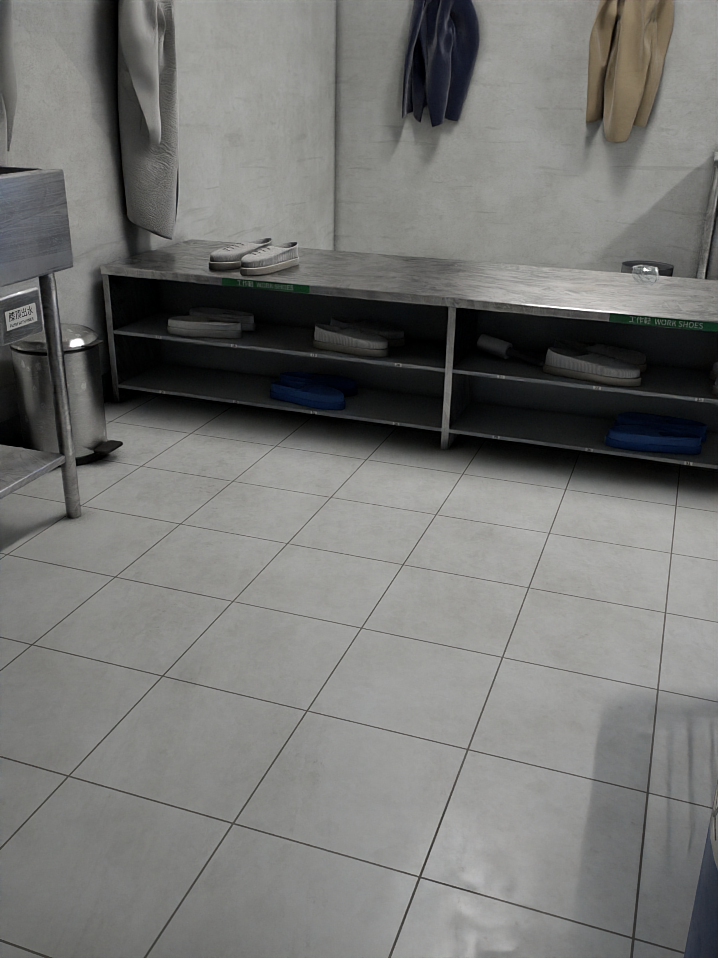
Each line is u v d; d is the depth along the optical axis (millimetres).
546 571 2202
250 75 3940
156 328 3201
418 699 1737
